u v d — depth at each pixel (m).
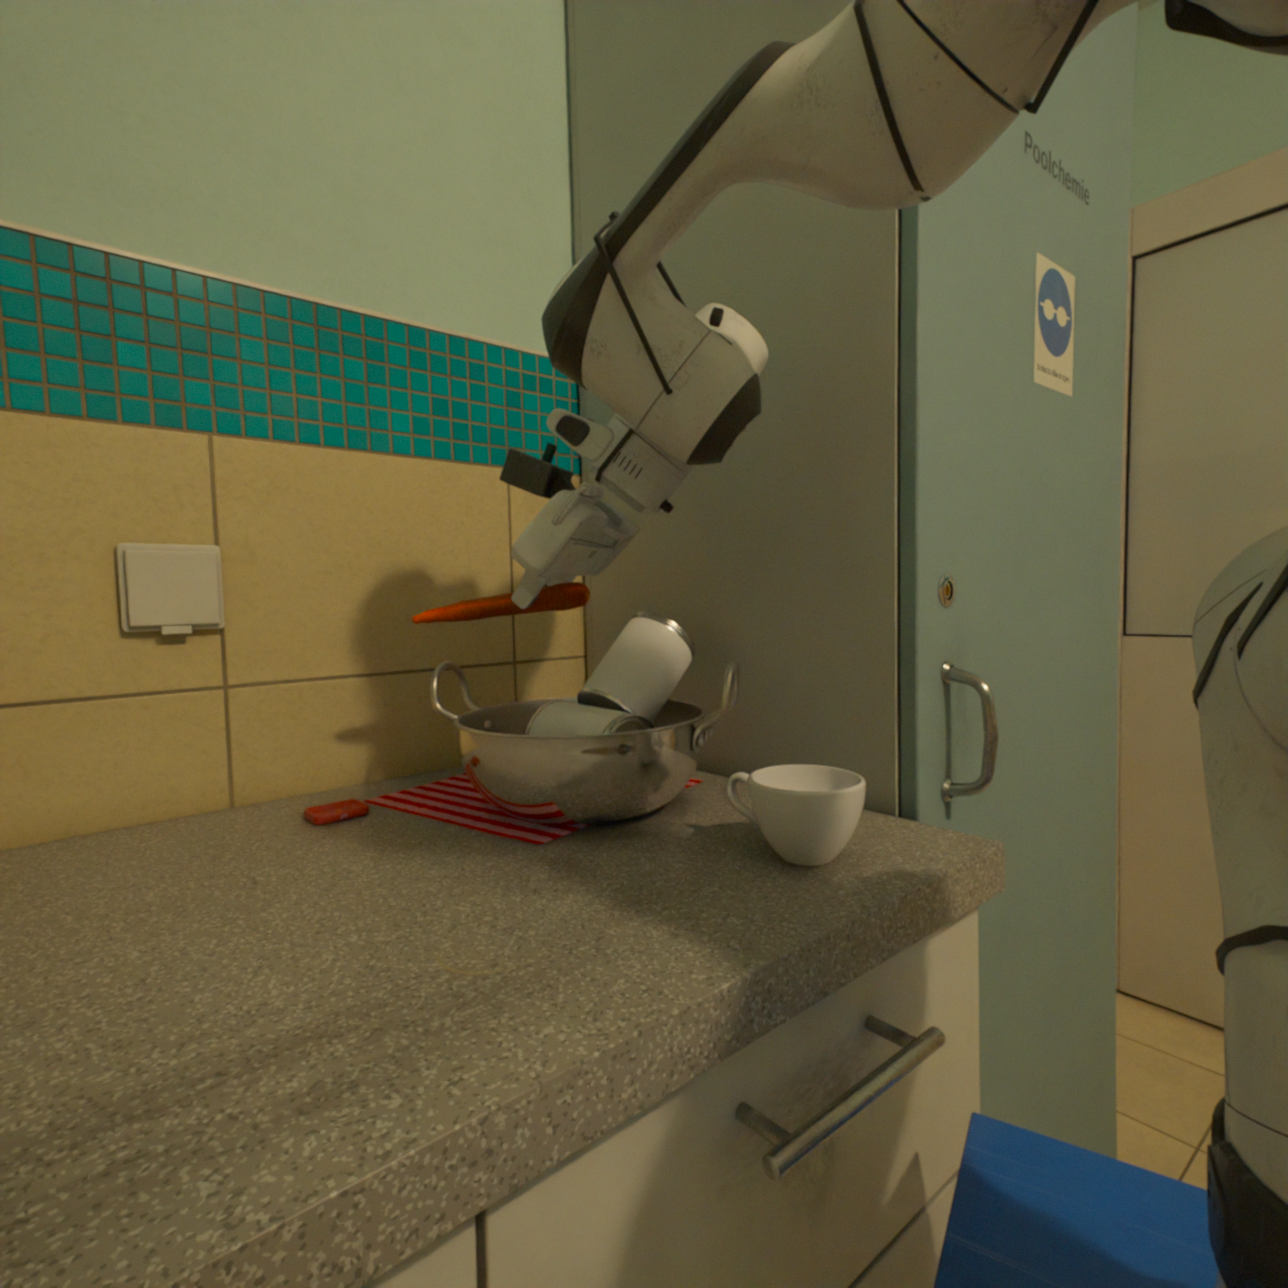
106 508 0.676
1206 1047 1.756
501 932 0.446
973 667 0.713
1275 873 0.288
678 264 0.840
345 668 0.816
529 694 0.970
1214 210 1.740
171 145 0.704
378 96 0.825
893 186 0.427
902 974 0.530
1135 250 1.862
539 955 0.416
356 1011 0.365
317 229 0.787
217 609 0.719
